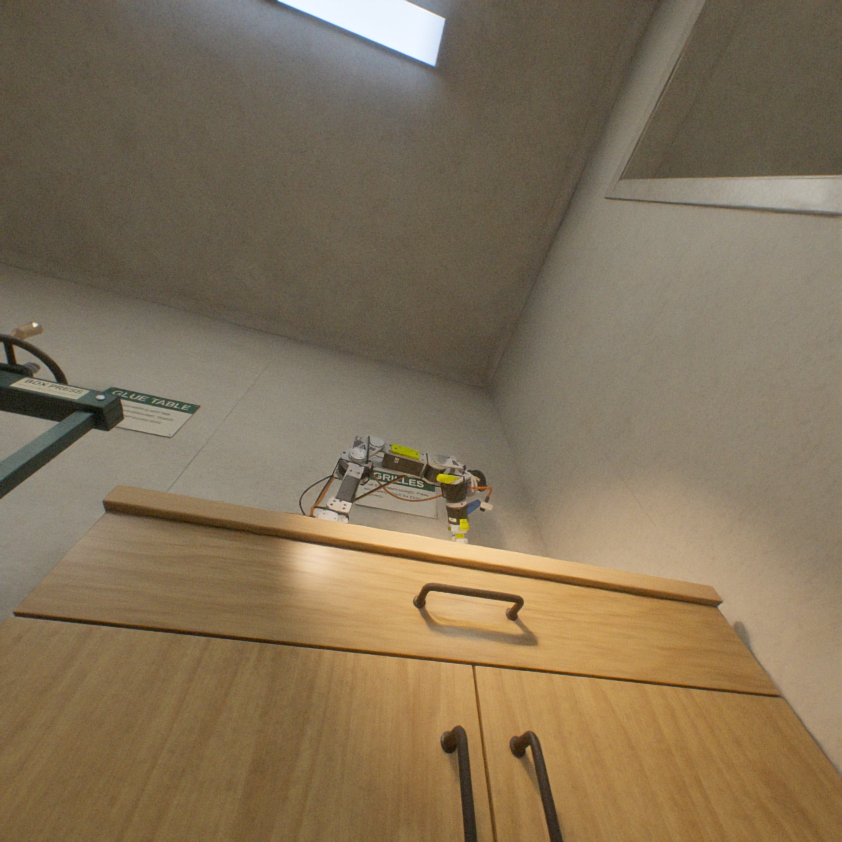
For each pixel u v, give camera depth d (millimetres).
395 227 1772
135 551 407
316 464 1263
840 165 1682
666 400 899
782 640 575
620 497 975
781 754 431
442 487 1034
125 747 285
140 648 338
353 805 295
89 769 271
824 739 506
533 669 431
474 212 1746
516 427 1709
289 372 1711
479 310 2011
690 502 777
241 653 358
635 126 1299
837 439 564
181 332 1724
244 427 1311
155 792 271
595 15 1390
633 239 1167
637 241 1145
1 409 686
